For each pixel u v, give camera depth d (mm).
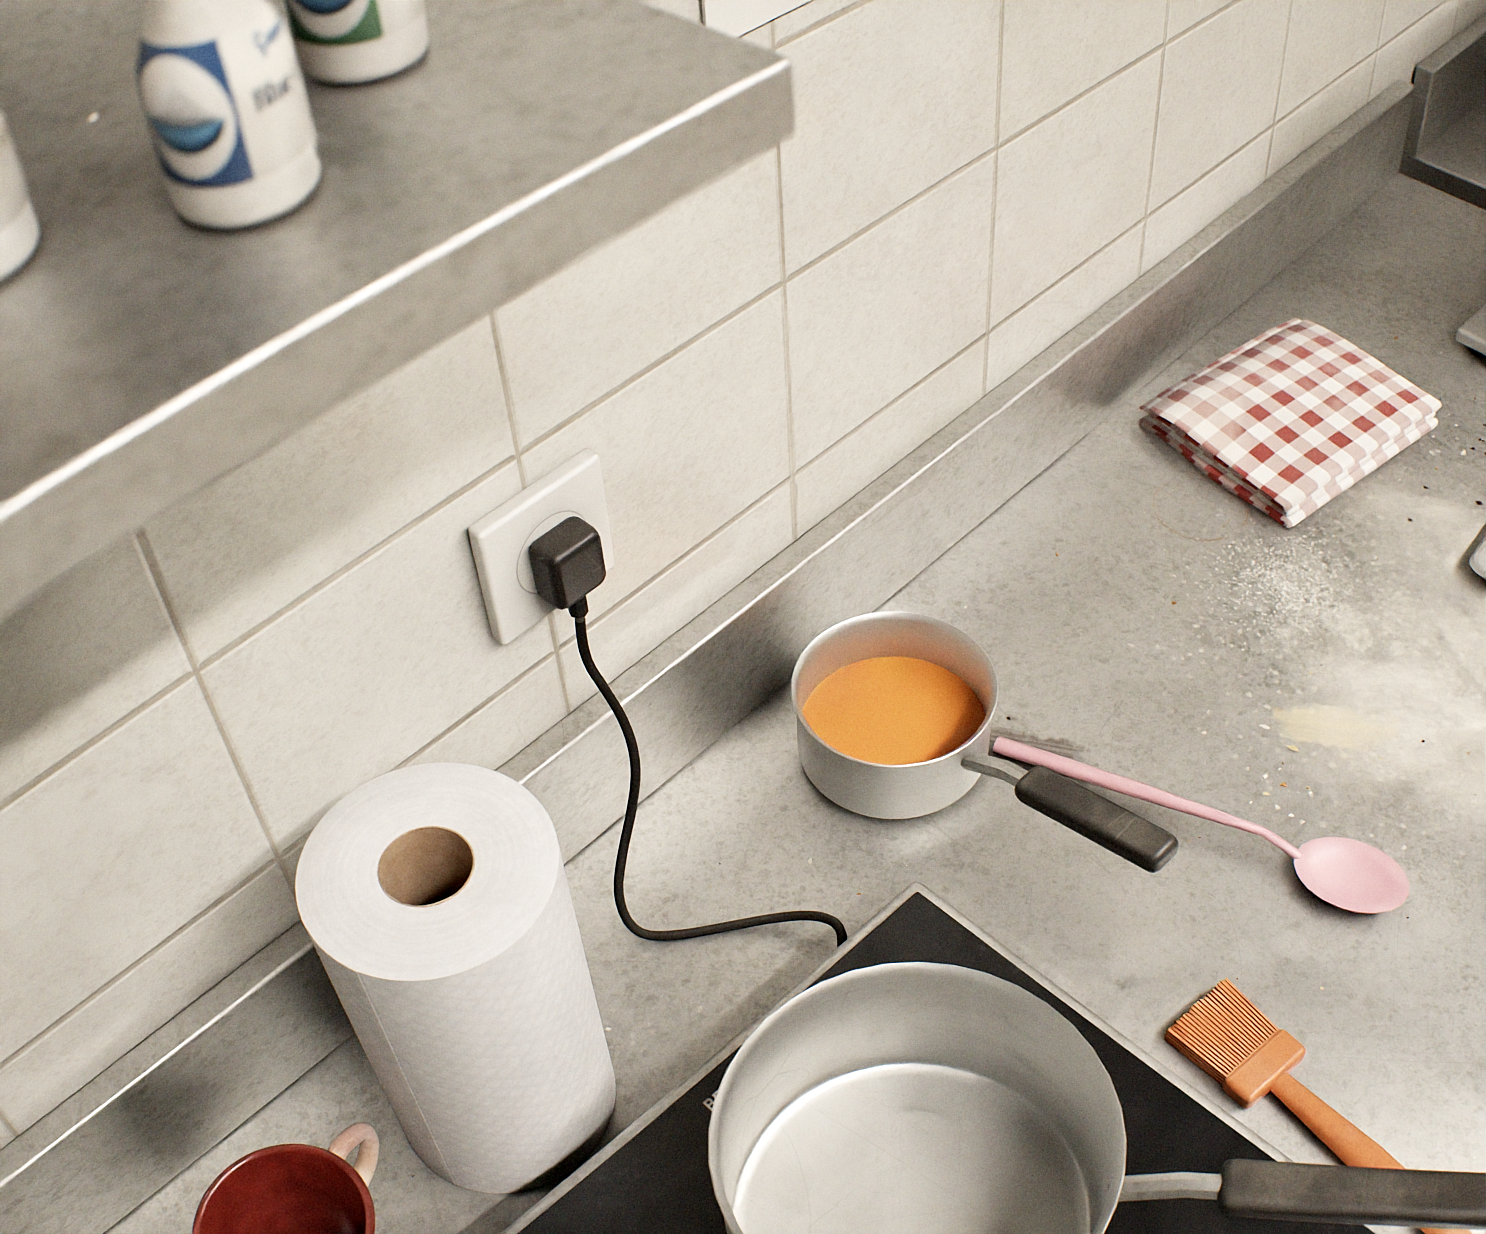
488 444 828
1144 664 1124
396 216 371
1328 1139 858
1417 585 1162
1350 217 1502
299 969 881
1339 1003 929
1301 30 1292
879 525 1117
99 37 456
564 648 960
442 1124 818
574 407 863
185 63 340
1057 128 1083
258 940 880
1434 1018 916
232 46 342
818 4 845
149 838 781
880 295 1024
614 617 982
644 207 403
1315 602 1156
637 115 398
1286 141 1373
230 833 823
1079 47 1054
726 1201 701
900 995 792
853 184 947
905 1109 825
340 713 843
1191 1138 808
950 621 1162
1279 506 1201
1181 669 1119
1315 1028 919
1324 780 1045
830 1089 835
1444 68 1524
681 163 405
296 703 814
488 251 372
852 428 1076
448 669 891
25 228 364
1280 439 1238
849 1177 800
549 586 866
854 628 1080
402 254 360
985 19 961
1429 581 1165
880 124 937
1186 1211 780
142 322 348
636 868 1028
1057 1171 795
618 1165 817
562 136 392
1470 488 1232
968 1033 809
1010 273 1130
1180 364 1353
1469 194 1556
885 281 1020
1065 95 1070
